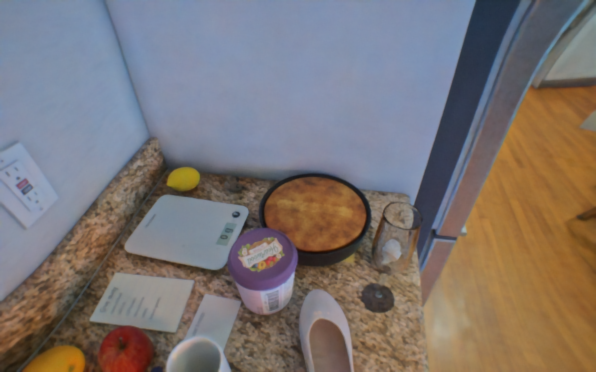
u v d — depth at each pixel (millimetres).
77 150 594
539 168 2277
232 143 787
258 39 614
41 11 507
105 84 646
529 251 1755
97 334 549
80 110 590
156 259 665
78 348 494
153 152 806
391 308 577
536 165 2303
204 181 841
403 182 773
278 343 536
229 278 628
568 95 3055
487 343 1402
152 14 616
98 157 651
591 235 1836
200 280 627
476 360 1352
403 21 550
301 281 620
